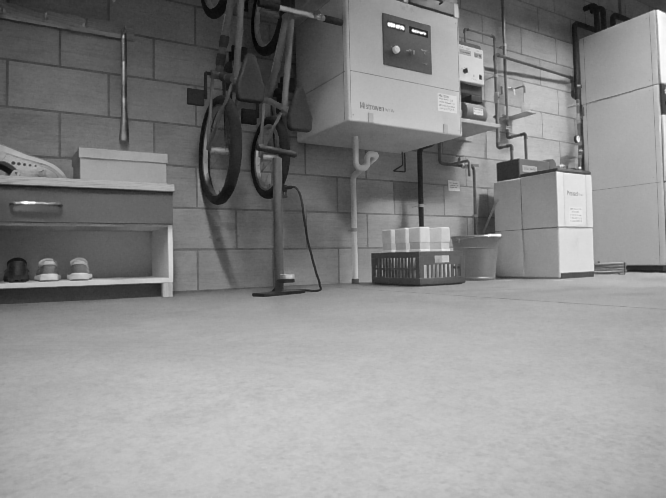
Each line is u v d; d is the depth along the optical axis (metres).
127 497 0.320
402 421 0.462
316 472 0.354
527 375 0.626
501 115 3.696
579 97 4.001
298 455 0.386
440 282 2.616
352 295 2.042
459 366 0.687
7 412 0.507
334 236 2.966
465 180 3.497
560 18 4.081
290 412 0.496
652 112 3.630
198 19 2.601
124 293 2.131
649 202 3.655
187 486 0.335
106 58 2.376
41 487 0.335
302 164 2.876
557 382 0.587
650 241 3.651
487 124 3.193
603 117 3.942
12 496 0.321
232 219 2.662
